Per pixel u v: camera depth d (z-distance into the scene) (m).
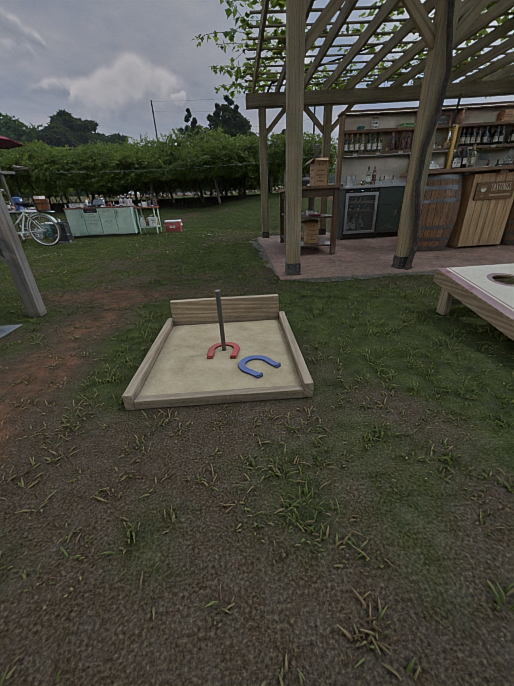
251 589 0.665
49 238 8.391
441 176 3.787
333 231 4.191
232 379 1.383
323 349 1.677
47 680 0.560
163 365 1.532
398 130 5.305
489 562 0.696
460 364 1.470
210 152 10.515
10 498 0.905
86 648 0.594
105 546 0.764
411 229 3.167
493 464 0.936
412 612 0.620
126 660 0.576
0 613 0.654
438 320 1.975
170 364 1.539
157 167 10.843
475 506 0.816
